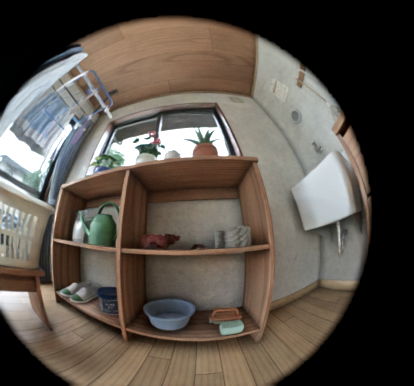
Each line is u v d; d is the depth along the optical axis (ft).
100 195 2.517
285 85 0.954
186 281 1.932
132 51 1.337
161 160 1.585
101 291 1.546
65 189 2.057
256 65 1.277
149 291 1.977
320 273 1.188
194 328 1.175
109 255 2.292
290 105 1.378
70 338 0.604
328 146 0.749
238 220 2.052
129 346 0.914
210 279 1.872
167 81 3.115
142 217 2.125
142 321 1.336
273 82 1.328
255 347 0.634
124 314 1.178
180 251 1.280
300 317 0.674
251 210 1.630
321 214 0.931
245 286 1.641
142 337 1.183
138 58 1.775
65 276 1.802
